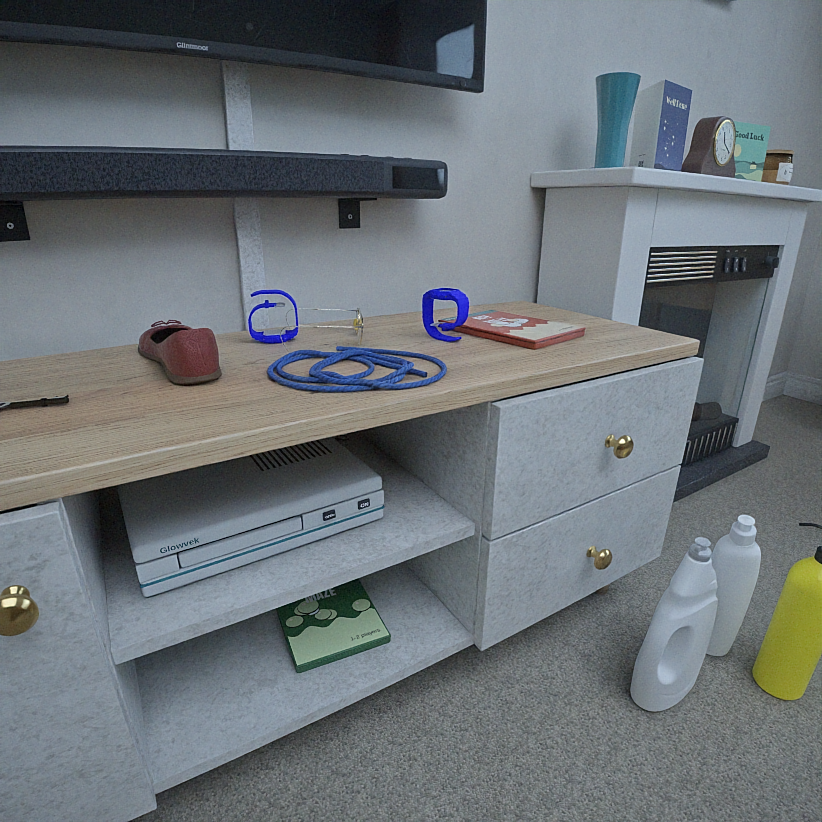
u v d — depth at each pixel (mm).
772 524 1189
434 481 739
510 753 681
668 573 1030
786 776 636
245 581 558
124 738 465
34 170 579
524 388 613
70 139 660
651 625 743
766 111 1440
